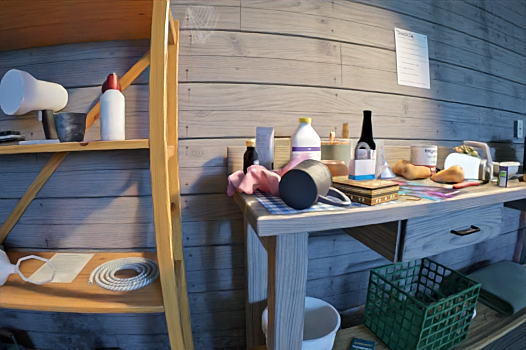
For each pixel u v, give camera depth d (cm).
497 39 130.0
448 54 121.4
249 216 58.4
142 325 102.7
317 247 115.3
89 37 82.3
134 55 91.8
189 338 102.6
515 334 104.0
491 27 128.1
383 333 95.6
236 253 107.9
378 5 110.0
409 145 120.4
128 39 90.6
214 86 99.3
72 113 57.3
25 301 57.4
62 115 56.2
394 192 60.9
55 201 90.6
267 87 103.5
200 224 103.6
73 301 61.6
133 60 92.0
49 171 87.4
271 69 103.1
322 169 57.8
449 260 136.1
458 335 84.7
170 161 94.3
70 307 59.2
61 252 92.8
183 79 96.7
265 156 93.4
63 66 86.2
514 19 133.3
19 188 86.8
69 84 87.6
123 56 91.0
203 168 101.8
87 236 94.6
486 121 132.3
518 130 136.4
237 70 100.5
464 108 127.0
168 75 90.9
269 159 92.7
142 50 92.2
